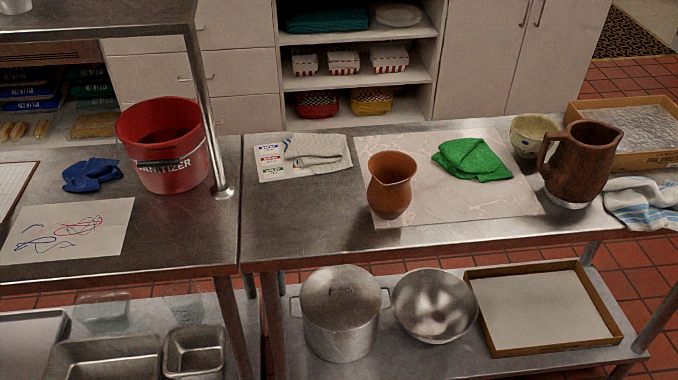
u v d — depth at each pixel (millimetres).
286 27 2437
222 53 2332
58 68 2903
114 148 1334
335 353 1541
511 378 1811
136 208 1166
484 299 1751
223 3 2181
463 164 1230
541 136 1307
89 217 1144
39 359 1573
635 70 3442
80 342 1525
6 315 1667
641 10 4176
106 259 1054
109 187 1220
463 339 1645
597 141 1130
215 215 1148
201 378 1494
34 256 1060
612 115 1377
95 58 2278
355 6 2572
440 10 2378
